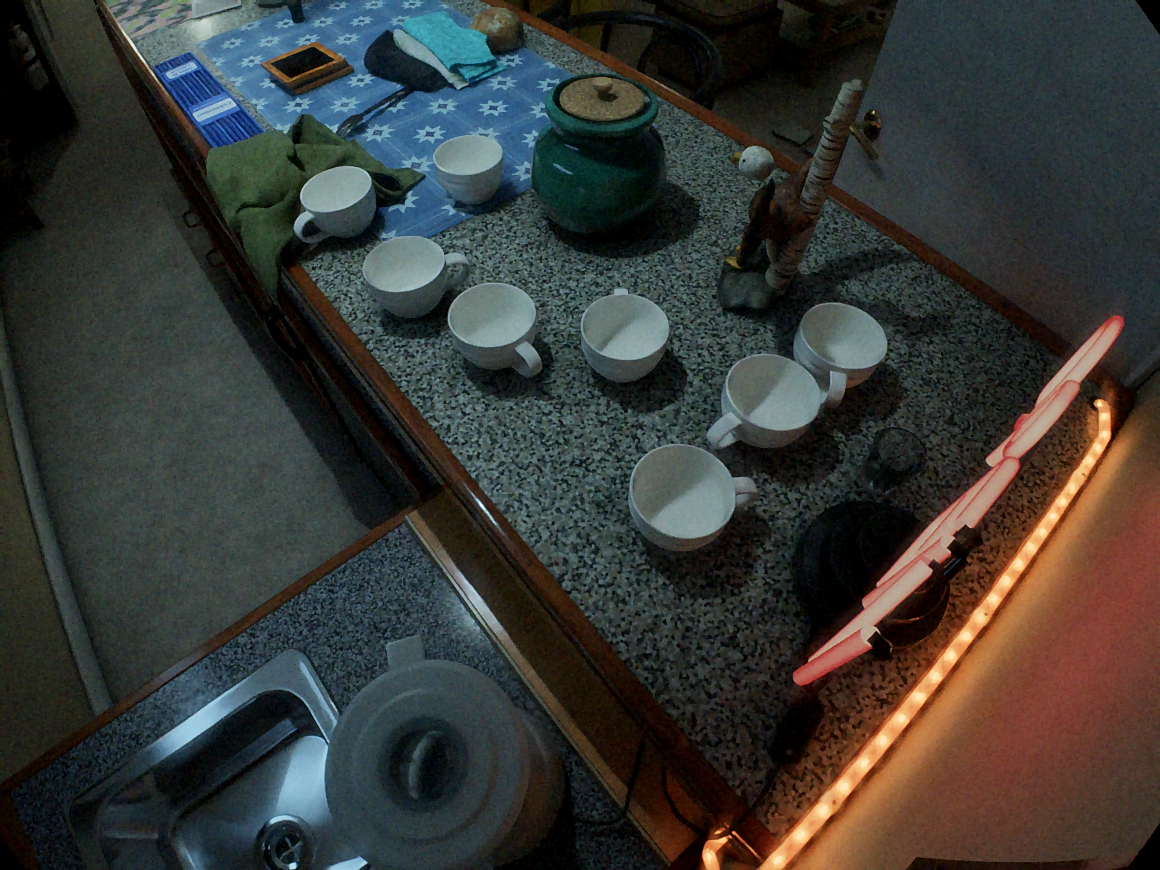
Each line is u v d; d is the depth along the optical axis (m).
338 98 0.987
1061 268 0.838
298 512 1.716
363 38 1.116
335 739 0.380
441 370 0.667
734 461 0.606
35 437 1.844
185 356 2.031
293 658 0.755
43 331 2.105
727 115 2.880
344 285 0.739
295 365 1.910
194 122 0.944
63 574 1.562
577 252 0.773
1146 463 0.460
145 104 1.536
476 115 0.950
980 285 0.748
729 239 0.790
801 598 0.520
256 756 0.810
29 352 2.048
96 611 1.538
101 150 2.785
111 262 2.308
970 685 0.433
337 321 0.701
